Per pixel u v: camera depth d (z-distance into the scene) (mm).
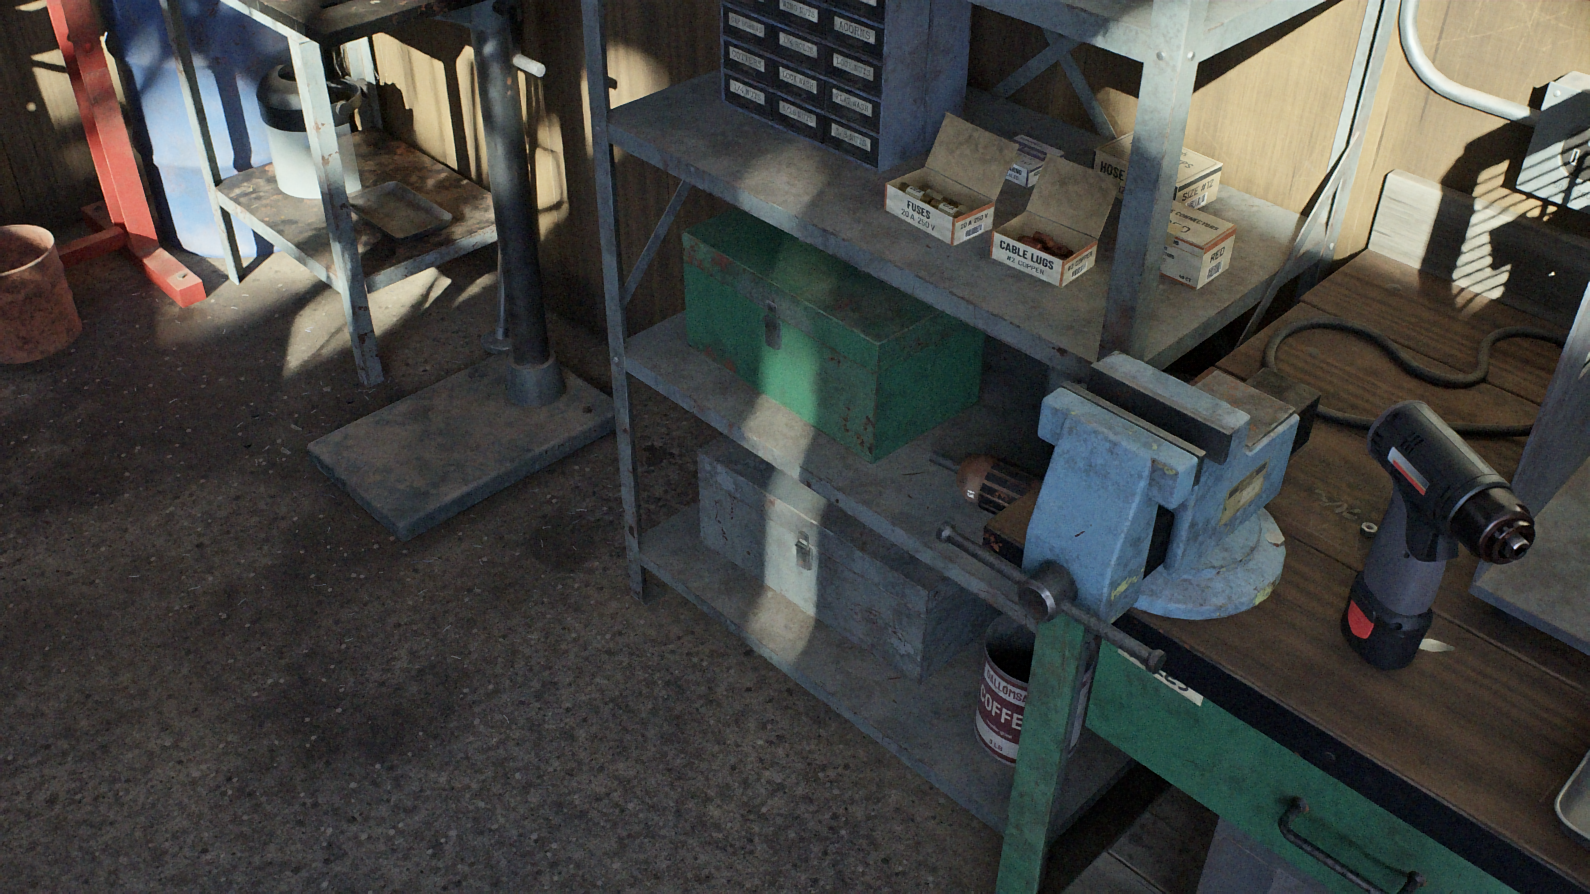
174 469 2770
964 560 1810
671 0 2460
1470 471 1013
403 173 3229
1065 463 1089
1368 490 1326
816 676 2192
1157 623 1186
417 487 2655
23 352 3047
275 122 3034
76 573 2531
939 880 2040
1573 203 1456
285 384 3001
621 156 2773
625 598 2497
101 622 2434
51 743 2219
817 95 1848
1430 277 1637
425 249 2957
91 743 2220
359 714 2278
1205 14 1254
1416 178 1616
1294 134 1718
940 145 1746
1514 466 1357
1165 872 1793
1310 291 1608
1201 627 1181
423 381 3013
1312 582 1225
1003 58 1992
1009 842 1563
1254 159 1773
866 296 1931
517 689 2325
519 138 2547
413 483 2664
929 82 1814
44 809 2117
